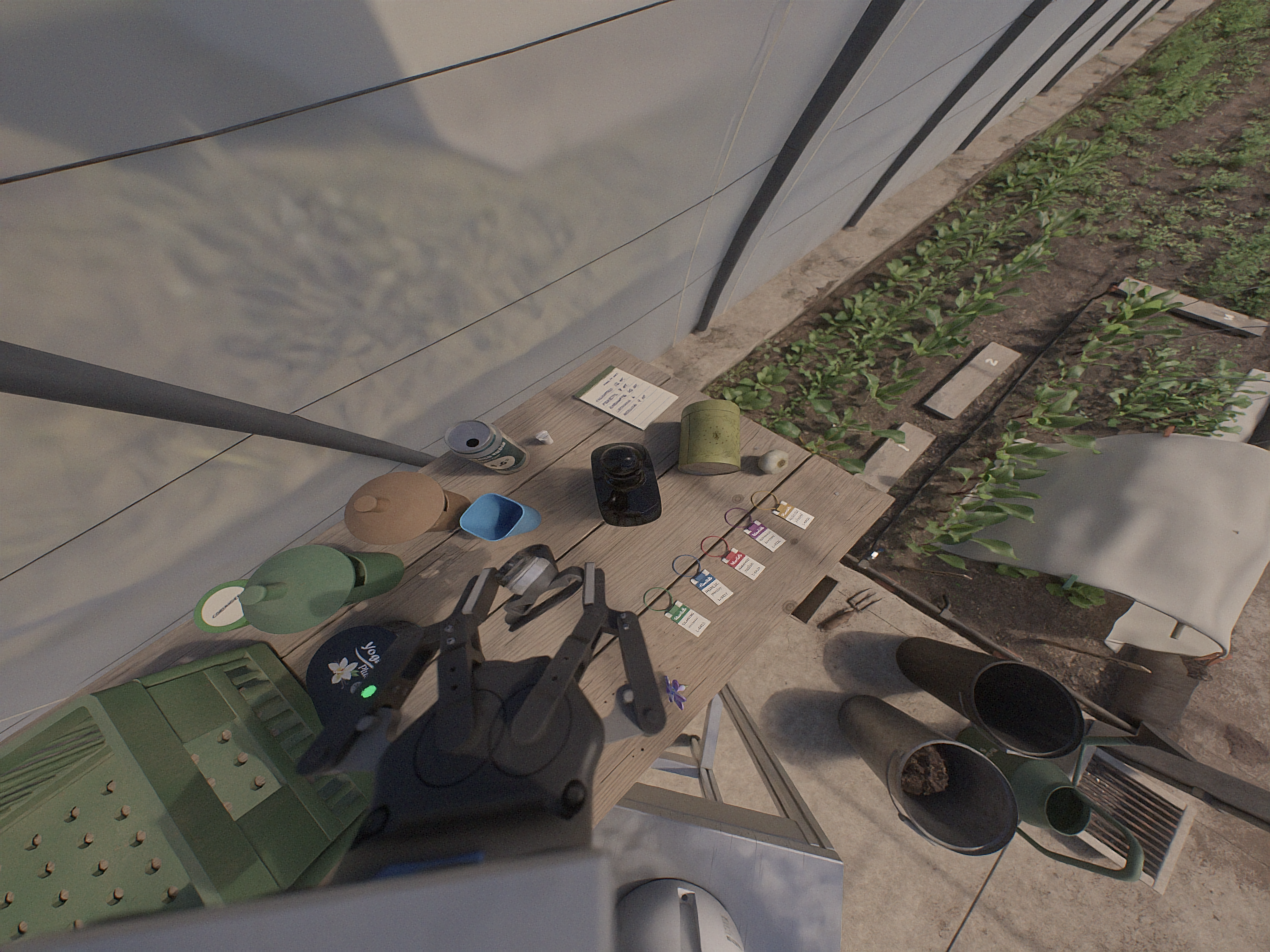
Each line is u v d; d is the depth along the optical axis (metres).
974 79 1.173
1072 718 0.748
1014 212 2.006
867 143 1.077
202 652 0.349
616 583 0.371
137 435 0.364
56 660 0.583
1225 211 1.980
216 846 0.211
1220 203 2.014
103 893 0.275
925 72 0.908
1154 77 2.660
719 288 1.221
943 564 1.211
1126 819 0.795
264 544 0.717
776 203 0.991
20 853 0.285
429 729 0.105
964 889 0.811
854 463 1.276
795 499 0.407
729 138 0.590
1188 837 0.843
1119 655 1.110
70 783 0.300
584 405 0.465
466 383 0.721
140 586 0.573
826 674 0.992
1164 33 2.728
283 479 0.593
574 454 0.435
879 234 1.770
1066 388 1.499
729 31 0.401
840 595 1.078
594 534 0.393
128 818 0.293
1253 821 0.678
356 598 0.315
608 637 0.350
